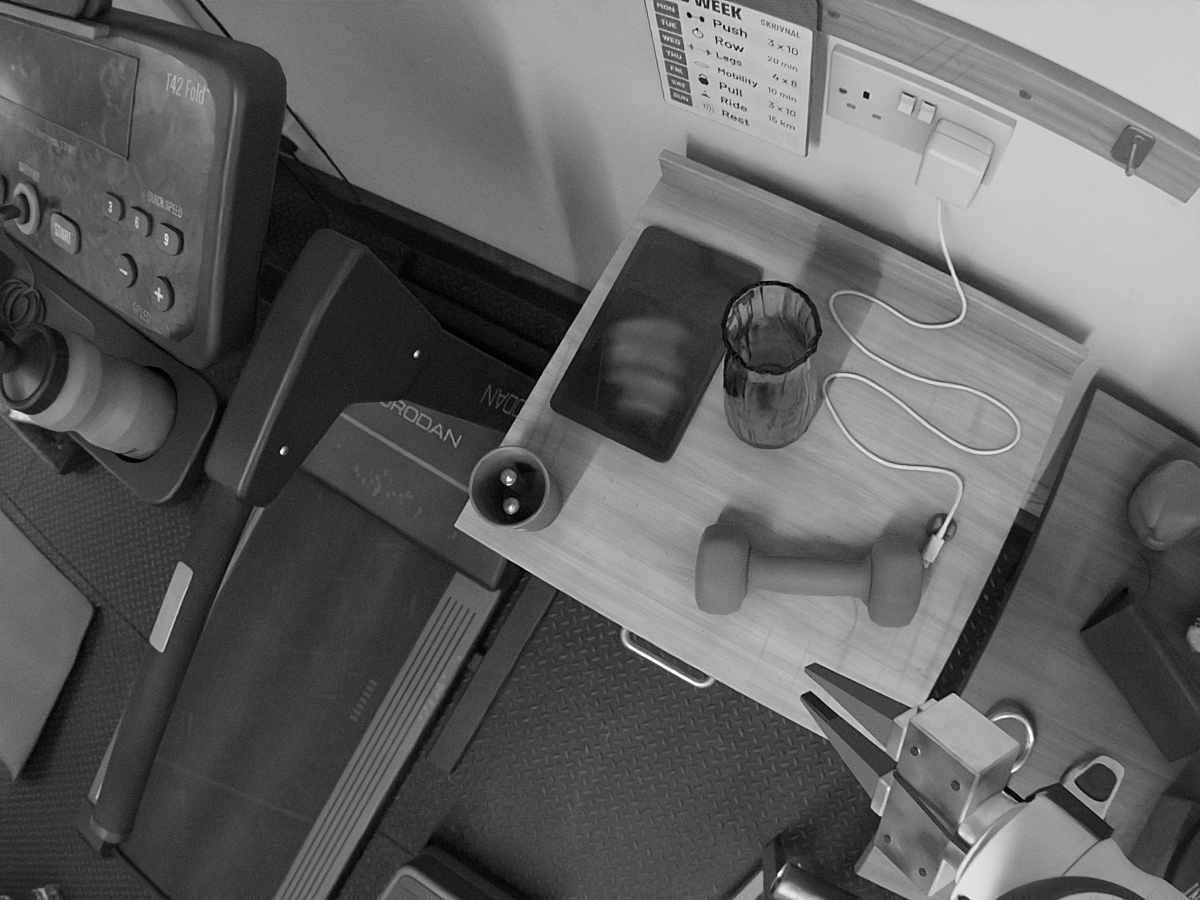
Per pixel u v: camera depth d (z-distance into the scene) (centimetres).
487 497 72.4
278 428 59.4
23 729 176.8
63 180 60.5
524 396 101.6
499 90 93.7
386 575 154.6
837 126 66.1
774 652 69.1
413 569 153.9
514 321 177.7
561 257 145.2
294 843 144.9
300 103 135.7
